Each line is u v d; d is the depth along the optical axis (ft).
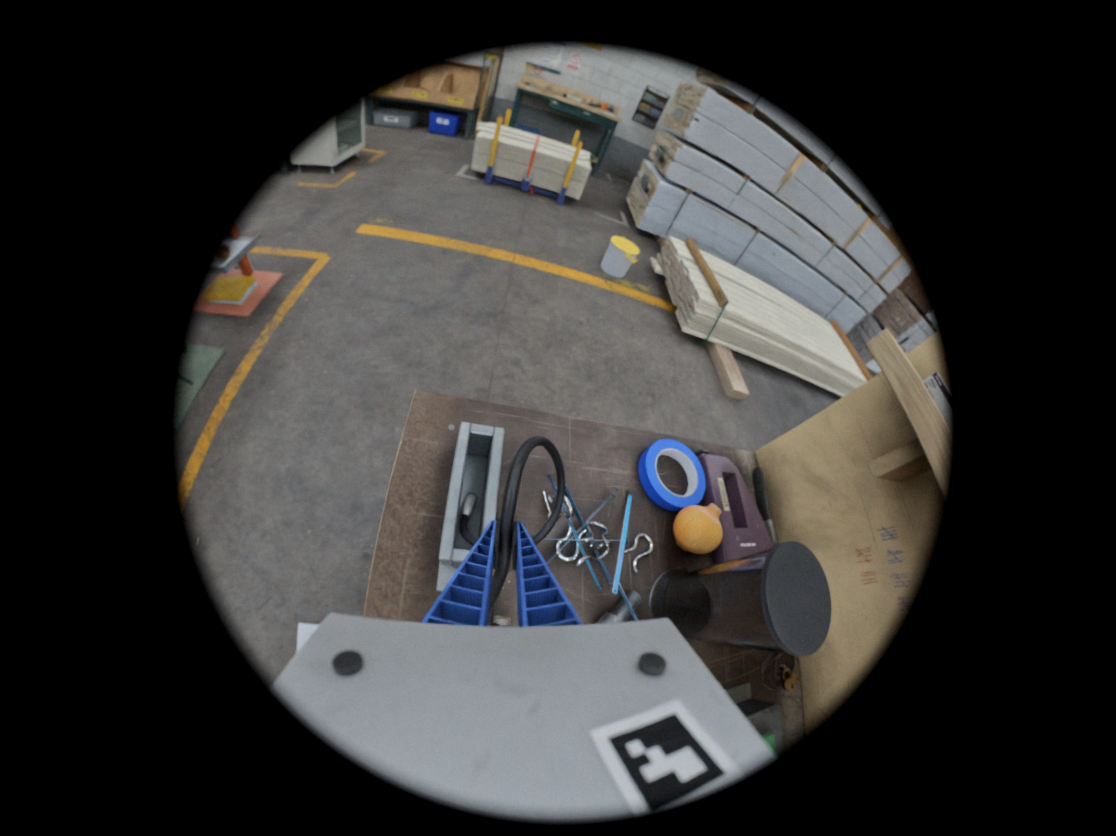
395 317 5.100
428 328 5.213
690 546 1.245
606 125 10.811
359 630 0.182
